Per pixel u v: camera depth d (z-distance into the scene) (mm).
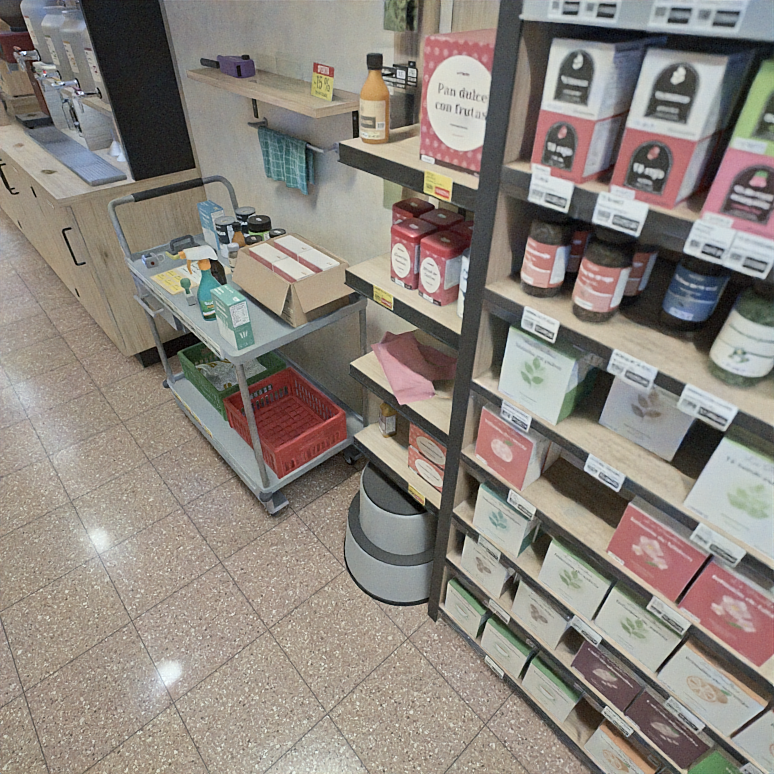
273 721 1431
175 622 1642
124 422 2346
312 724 1425
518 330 870
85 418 2365
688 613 847
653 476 813
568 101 641
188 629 1625
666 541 822
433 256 1019
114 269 2314
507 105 692
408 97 1211
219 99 1961
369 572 1645
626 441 871
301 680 1512
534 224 779
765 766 862
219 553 1832
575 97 632
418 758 1365
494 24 1004
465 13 1039
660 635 923
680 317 745
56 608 1677
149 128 2135
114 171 2228
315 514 1961
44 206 2456
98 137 2527
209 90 1990
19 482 2077
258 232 1794
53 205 2259
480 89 785
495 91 696
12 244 3787
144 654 1567
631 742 1177
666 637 914
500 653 1418
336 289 1498
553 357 837
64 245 2503
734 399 649
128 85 2013
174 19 1960
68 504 1994
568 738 1312
